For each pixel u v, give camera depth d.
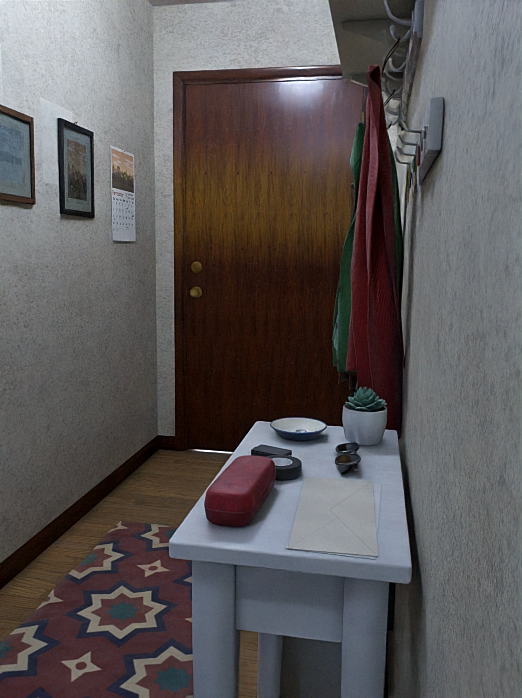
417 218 1.130
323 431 1.213
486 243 0.398
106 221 2.802
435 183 0.788
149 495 2.913
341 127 3.154
